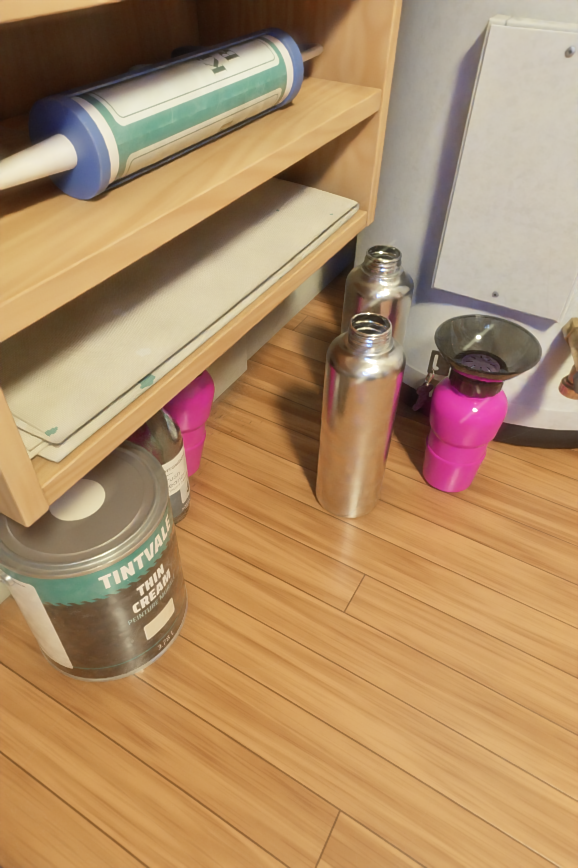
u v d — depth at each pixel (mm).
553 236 628
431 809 528
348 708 587
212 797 530
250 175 425
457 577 698
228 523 748
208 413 736
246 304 500
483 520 760
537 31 537
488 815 526
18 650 624
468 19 586
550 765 556
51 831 512
